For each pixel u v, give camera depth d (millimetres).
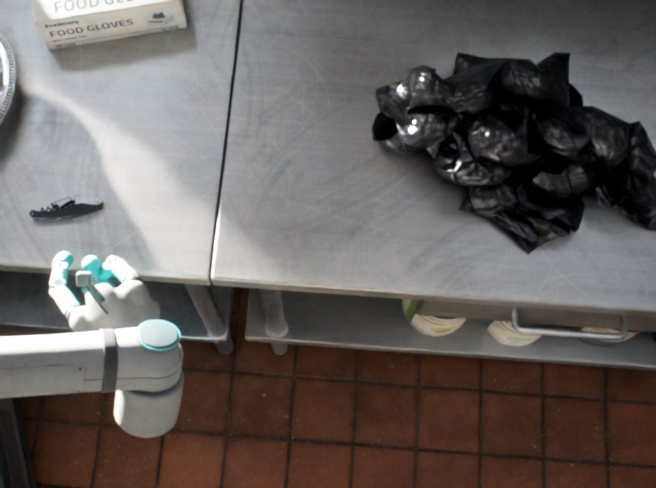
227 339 1989
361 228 1373
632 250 1363
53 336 988
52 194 1390
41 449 2148
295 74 1461
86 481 2123
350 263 1354
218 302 2012
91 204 1369
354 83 1456
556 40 1484
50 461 2138
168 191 1392
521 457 2145
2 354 949
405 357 2224
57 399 2187
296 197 1390
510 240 1367
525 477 2130
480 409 2182
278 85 1454
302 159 1411
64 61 1468
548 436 2162
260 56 1472
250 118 1434
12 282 2026
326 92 1450
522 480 2127
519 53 1475
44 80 1456
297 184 1397
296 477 2128
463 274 1349
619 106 1444
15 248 1361
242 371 2211
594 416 2178
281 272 1349
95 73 1460
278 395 2192
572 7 1505
